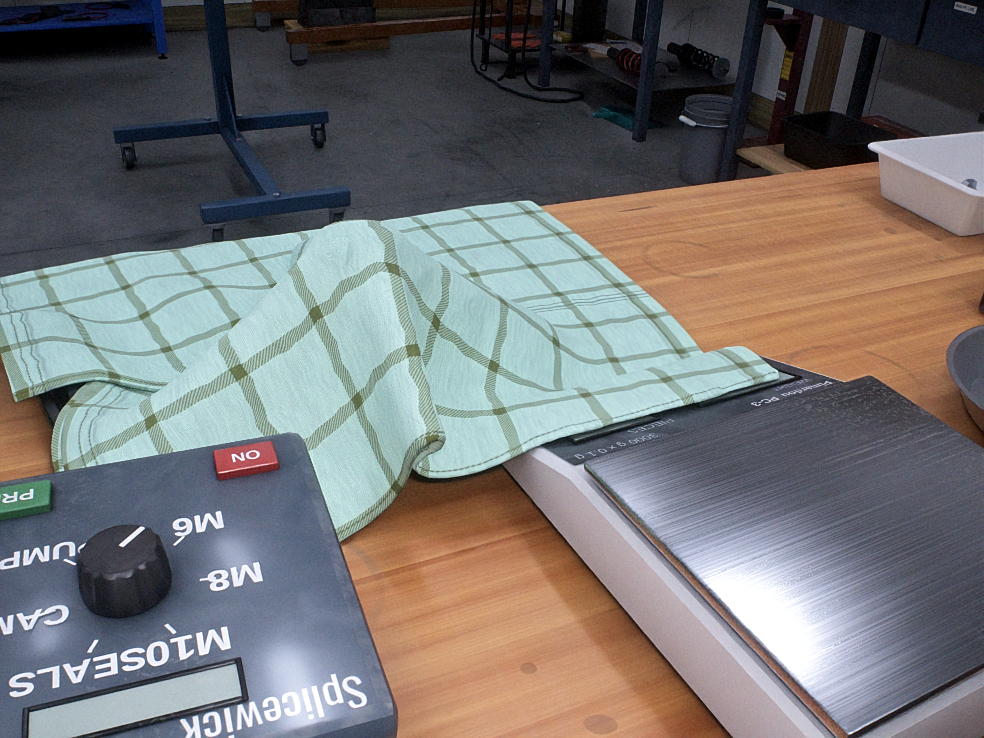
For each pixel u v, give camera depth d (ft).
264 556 0.901
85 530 0.920
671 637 1.134
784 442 1.303
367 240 1.406
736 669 1.026
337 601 0.856
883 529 1.154
